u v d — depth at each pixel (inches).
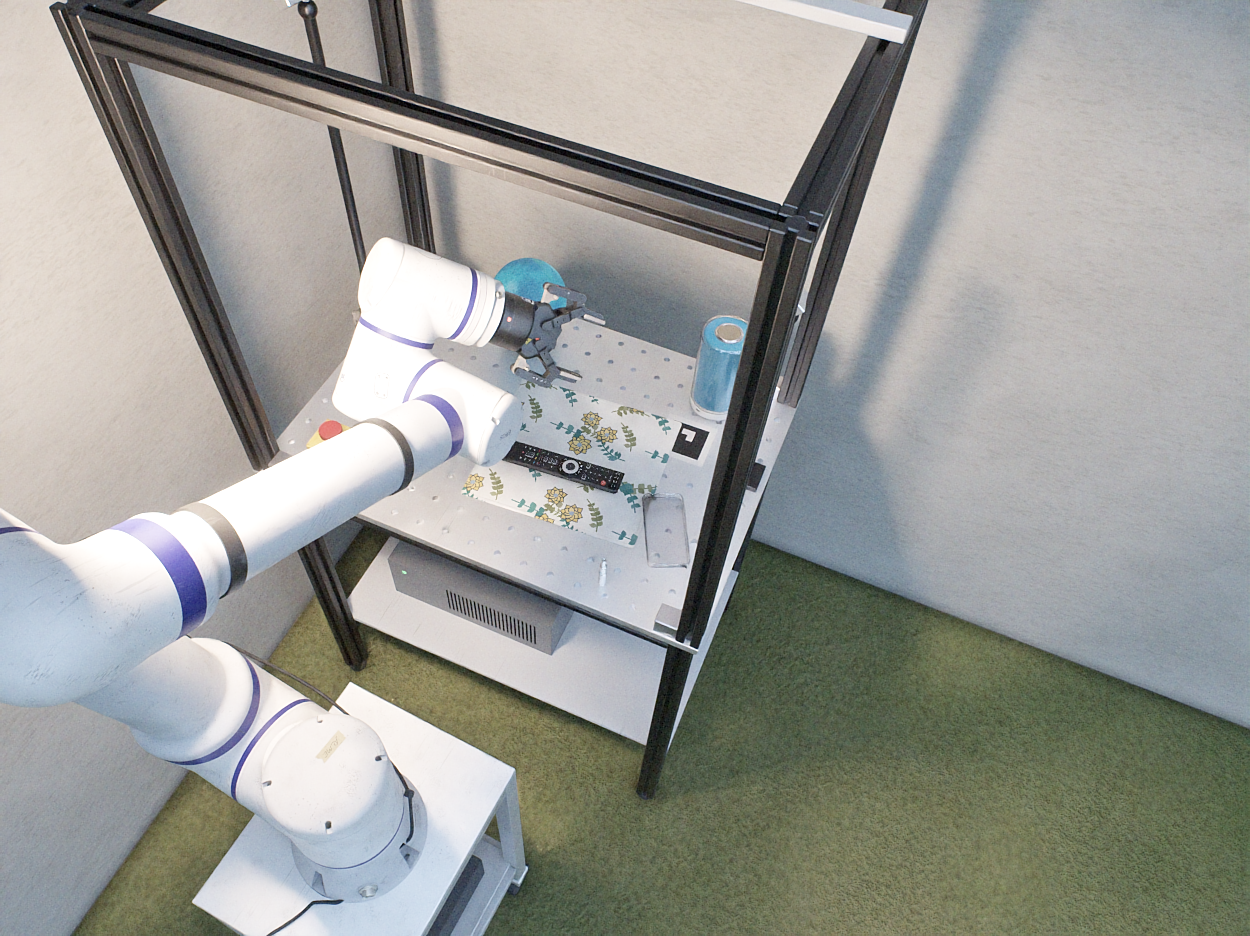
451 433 44.10
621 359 73.73
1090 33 53.38
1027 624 95.89
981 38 55.92
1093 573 86.35
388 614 86.53
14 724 62.82
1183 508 76.38
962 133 60.67
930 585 97.58
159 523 31.34
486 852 75.14
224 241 65.41
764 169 68.59
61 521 60.29
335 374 71.31
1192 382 67.43
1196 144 55.49
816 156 35.69
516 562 62.35
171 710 42.44
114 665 28.83
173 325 63.59
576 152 35.15
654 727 72.67
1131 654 92.78
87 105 51.16
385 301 45.79
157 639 30.25
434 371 46.53
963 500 86.10
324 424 64.49
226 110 61.12
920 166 63.52
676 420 70.31
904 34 40.50
